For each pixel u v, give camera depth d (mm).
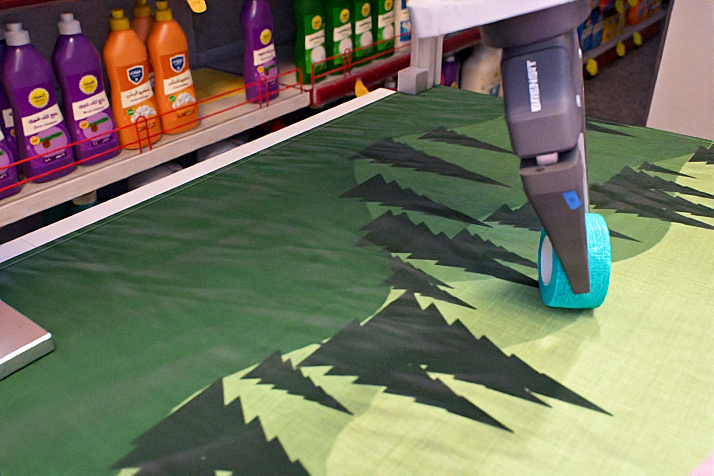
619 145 684
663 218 545
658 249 502
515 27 331
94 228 535
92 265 486
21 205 1145
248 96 1584
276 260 491
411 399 364
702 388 371
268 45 1550
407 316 430
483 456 329
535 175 330
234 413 356
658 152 667
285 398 365
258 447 335
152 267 483
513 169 632
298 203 572
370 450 333
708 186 598
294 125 748
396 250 503
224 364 390
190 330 418
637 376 380
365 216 551
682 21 1250
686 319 426
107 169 1262
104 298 449
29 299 448
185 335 414
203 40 1853
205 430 345
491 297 448
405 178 616
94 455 331
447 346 404
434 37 822
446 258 492
